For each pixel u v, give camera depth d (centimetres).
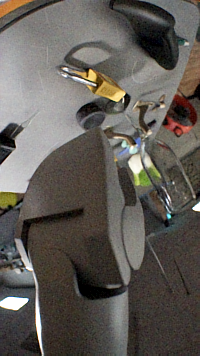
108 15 6.1
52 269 5.6
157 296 122.0
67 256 5.7
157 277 168.2
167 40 6.9
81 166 7.9
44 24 5.4
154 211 494.5
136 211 9.7
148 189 254.4
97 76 12.3
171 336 39.7
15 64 8.0
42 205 8.1
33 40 6.6
